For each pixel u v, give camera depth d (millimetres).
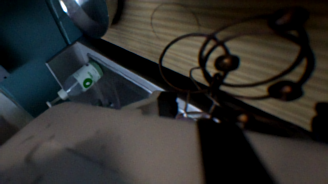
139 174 52
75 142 74
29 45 403
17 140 87
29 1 354
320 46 114
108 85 471
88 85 424
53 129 89
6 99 445
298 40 72
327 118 66
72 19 333
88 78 416
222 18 151
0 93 426
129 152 61
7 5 335
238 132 55
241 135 53
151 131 68
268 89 85
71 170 63
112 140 69
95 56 414
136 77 312
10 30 362
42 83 484
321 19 106
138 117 79
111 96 516
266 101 167
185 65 222
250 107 216
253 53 149
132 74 317
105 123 82
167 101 103
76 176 60
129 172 53
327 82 122
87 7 308
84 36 463
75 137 78
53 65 453
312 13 107
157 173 50
